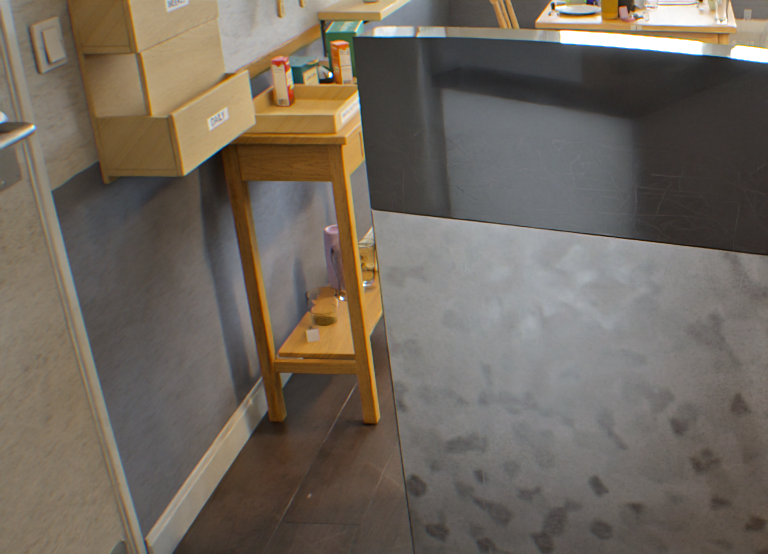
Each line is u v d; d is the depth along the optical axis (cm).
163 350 220.3
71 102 181.3
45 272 173.4
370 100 154.5
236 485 246.6
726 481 170.7
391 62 150.9
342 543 229.0
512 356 169.3
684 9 439.3
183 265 228.9
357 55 151.7
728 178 147.3
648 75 143.2
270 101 255.9
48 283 174.4
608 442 172.6
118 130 189.0
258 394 271.3
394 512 240.1
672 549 179.7
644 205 152.1
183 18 199.8
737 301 155.6
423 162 157.1
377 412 273.4
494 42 146.0
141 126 188.8
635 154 148.9
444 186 158.2
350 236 248.8
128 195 203.5
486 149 153.8
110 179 194.0
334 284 299.8
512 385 171.9
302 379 293.7
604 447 173.2
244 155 239.3
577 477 177.4
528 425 174.8
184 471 231.0
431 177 158.0
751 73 139.9
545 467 178.0
